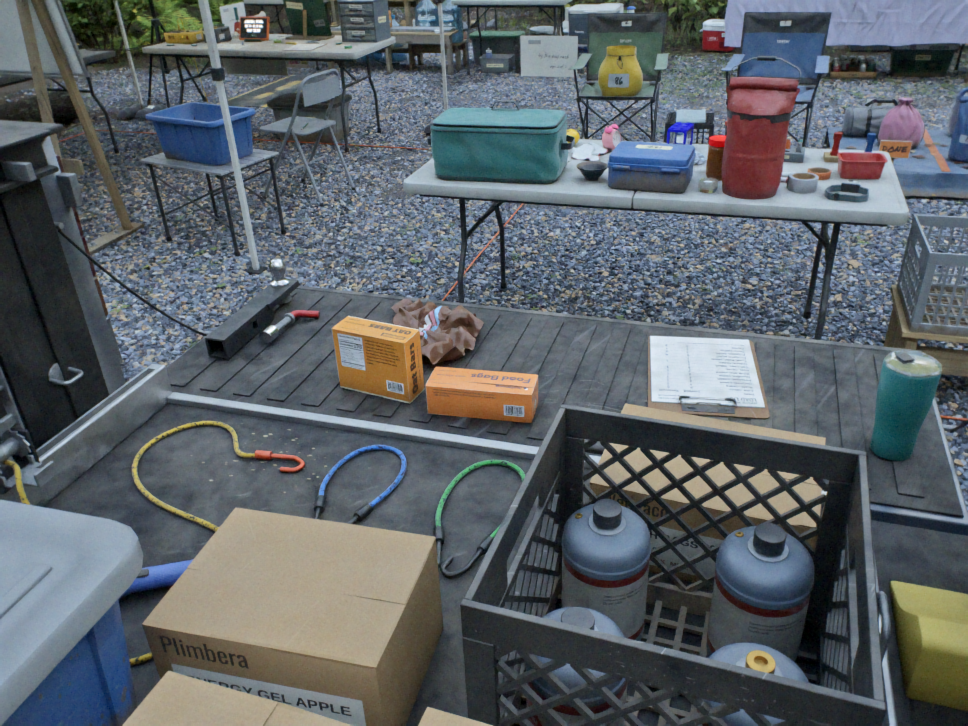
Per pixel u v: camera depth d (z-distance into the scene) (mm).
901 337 3070
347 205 5331
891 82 7753
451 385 1600
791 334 3590
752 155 2842
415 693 945
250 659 847
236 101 8118
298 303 2111
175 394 1532
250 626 856
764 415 1584
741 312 3791
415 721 923
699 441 917
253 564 934
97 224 5145
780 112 2772
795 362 1760
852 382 1683
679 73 8637
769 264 4272
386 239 4782
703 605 1031
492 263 4419
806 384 1682
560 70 6542
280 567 929
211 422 1454
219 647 850
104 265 4563
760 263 4297
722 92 7750
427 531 1196
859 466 844
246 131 4549
